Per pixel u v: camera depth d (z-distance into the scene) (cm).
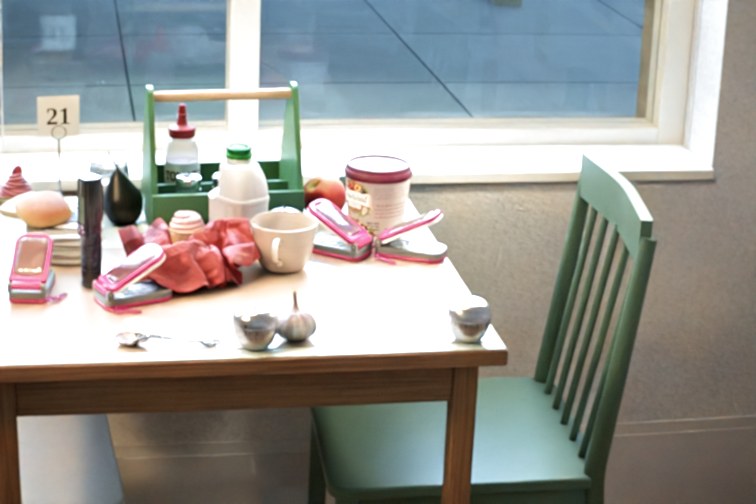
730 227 321.6
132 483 315.4
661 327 326.2
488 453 267.1
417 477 258.2
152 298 243.2
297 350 229.8
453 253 312.4
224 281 248.8
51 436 265.7
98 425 270.5
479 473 260.3
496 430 275.4
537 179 308.4
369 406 282.5
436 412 281.3
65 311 239.5
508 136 323.7
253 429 317.1
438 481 257.2
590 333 273.1
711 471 339.2
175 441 314.9
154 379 229.2
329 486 255.2
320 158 309.9
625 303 252.3
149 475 315.5
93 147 308.9
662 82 326.0
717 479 340.1
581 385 327.2
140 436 313.2
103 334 232.0
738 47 309.1
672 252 321.0
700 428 335.4
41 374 221.5
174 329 234.9
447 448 242.2
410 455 265.4
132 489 315.8
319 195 280.4
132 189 275.7
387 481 256.5
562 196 312.7
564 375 282.2
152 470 315.2
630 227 256.8
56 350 225.8
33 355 223.8
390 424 276.1
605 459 259.5
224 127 315.5
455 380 237.1
